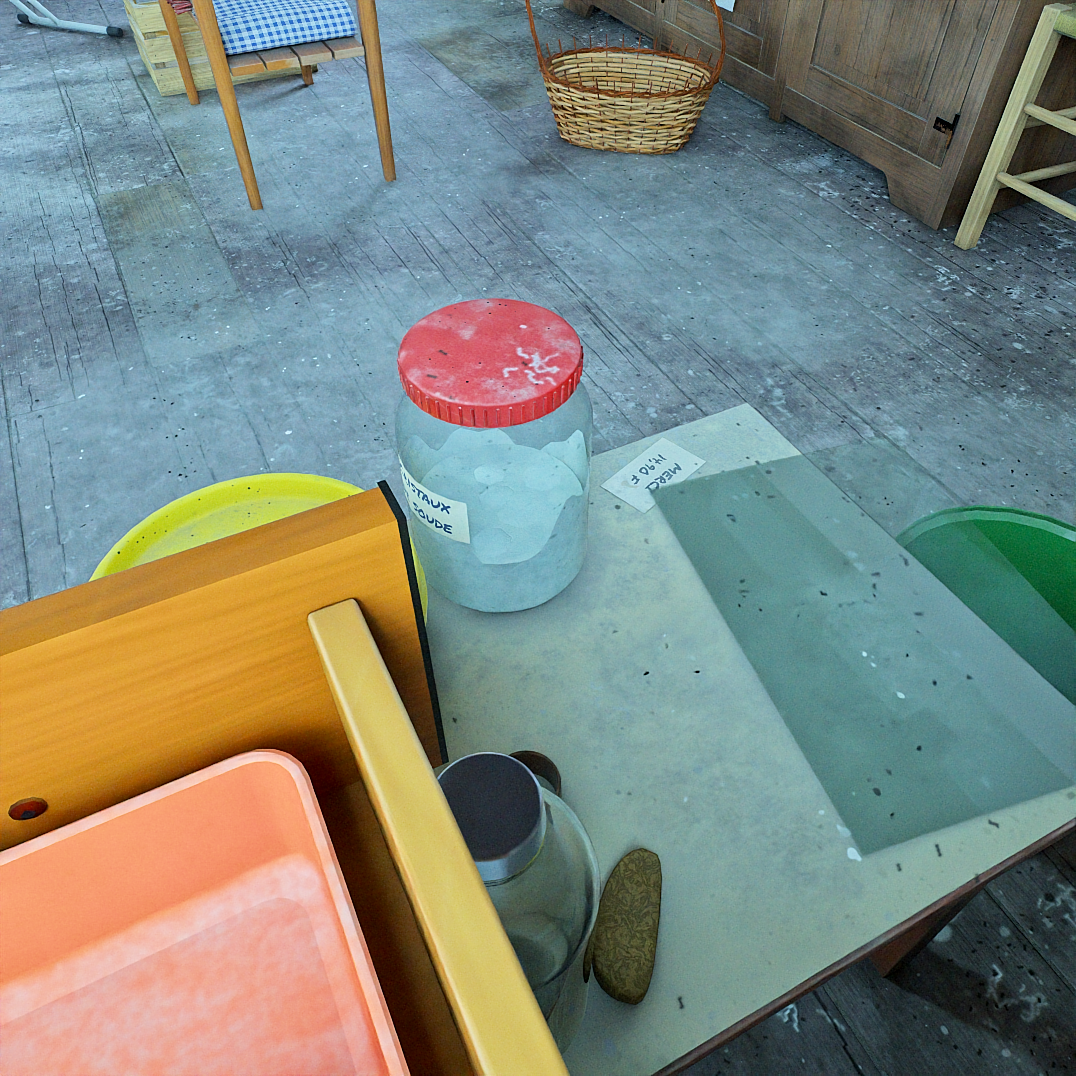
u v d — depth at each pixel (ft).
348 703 0.536
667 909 1.671
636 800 1.824
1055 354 5.248
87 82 8.317
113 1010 0.634
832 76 6.672
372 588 0.602
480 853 0.936
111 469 4.577
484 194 6.744
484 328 1.856
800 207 6.561
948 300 5.667
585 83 7.498
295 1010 0.633
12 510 4.366
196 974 0.650
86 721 0.561
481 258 6.068
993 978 2.863
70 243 6.217
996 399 4.957
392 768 0.506
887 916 1.662
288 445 4.710
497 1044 0.409
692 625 2.139
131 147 7.319
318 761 0.716
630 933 1.588
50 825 0.614
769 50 7.178
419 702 0.726
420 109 7.869
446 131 7.539
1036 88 5.328
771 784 1.848
